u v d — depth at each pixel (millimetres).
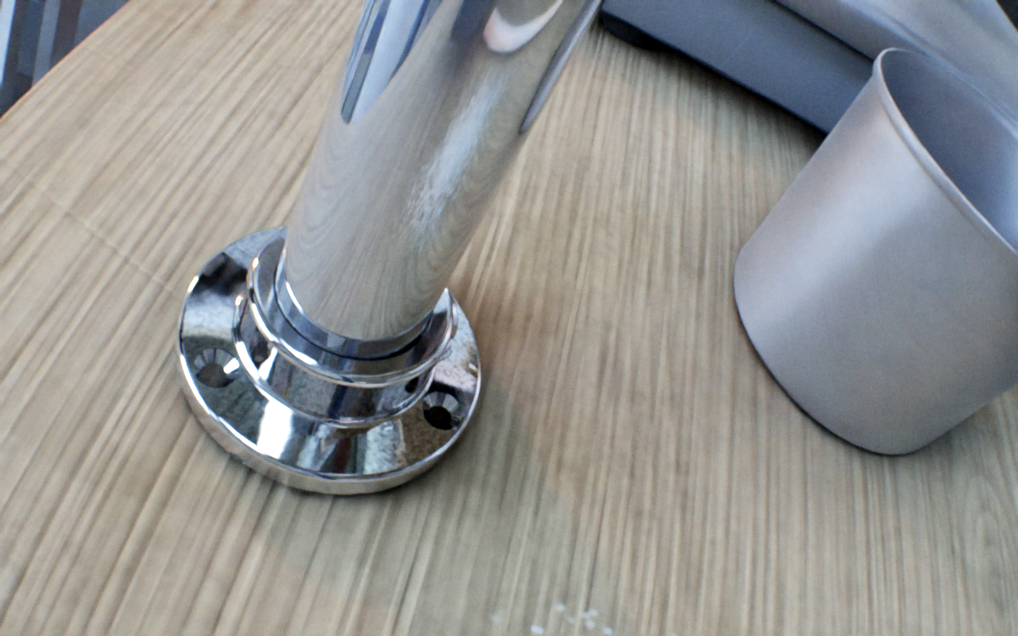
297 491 165
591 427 205
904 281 198
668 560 190
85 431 154
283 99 234
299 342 155
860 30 287
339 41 261
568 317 225
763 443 226
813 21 293
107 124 203
